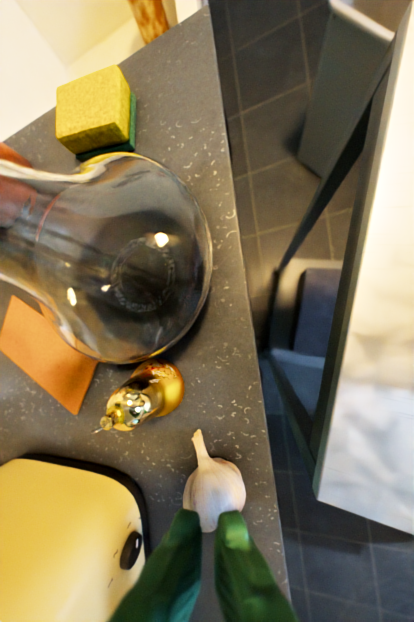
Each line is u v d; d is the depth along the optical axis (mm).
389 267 162
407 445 164
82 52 470
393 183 159
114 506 178
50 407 248
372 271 166
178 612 65
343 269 205
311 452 220
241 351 171
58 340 234
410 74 152
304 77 924
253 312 1047
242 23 995
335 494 182
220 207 171
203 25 168
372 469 173
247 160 1020
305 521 1017
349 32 494
